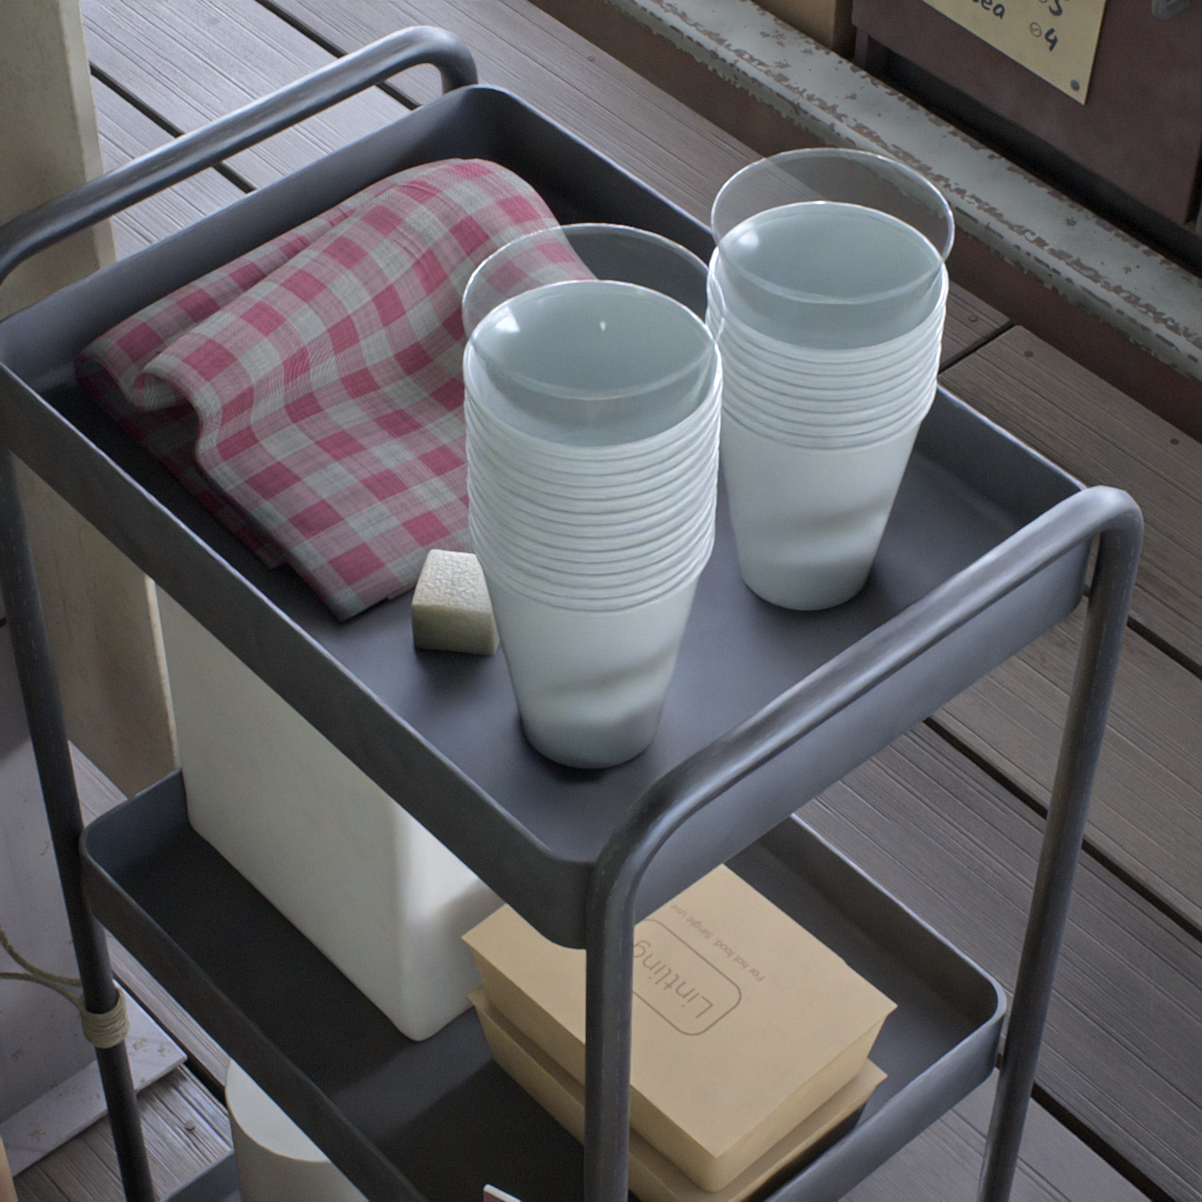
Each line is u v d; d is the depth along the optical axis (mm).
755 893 1377
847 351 1056
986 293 2683
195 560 1151
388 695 1145
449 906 1382
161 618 1416
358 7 2928
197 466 1220
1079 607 2343
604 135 2781
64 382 1275
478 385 1017
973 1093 2007
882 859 2156
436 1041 1439
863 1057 1349
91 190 1245
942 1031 1447
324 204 1337
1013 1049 1404
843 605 1183
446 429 1239
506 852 1058
